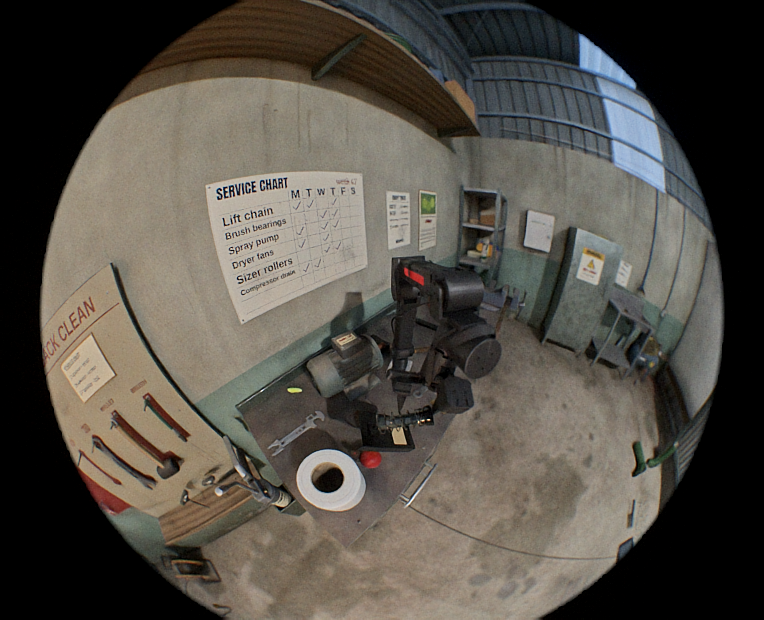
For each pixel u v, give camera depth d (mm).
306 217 579
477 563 374
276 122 348
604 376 1305
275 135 372
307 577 326
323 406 623
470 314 272
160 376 281
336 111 465
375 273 972
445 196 1335
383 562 486
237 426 555
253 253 481
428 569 413
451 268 298
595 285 1279
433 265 357
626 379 1091
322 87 366
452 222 1577
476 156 1724
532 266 2095
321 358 609
